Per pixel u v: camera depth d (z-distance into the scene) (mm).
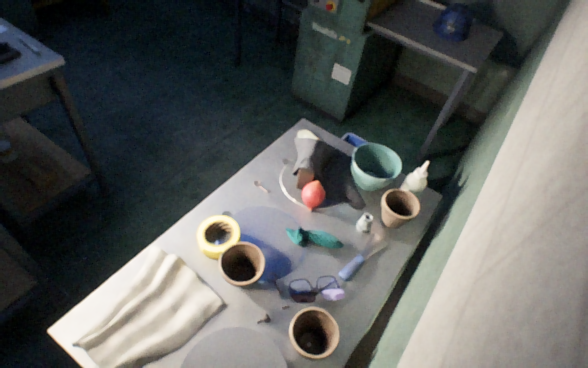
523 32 2440
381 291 1007
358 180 1190
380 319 1197
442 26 2189
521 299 284
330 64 2468
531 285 282
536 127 643
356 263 1036
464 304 418
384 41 2537
